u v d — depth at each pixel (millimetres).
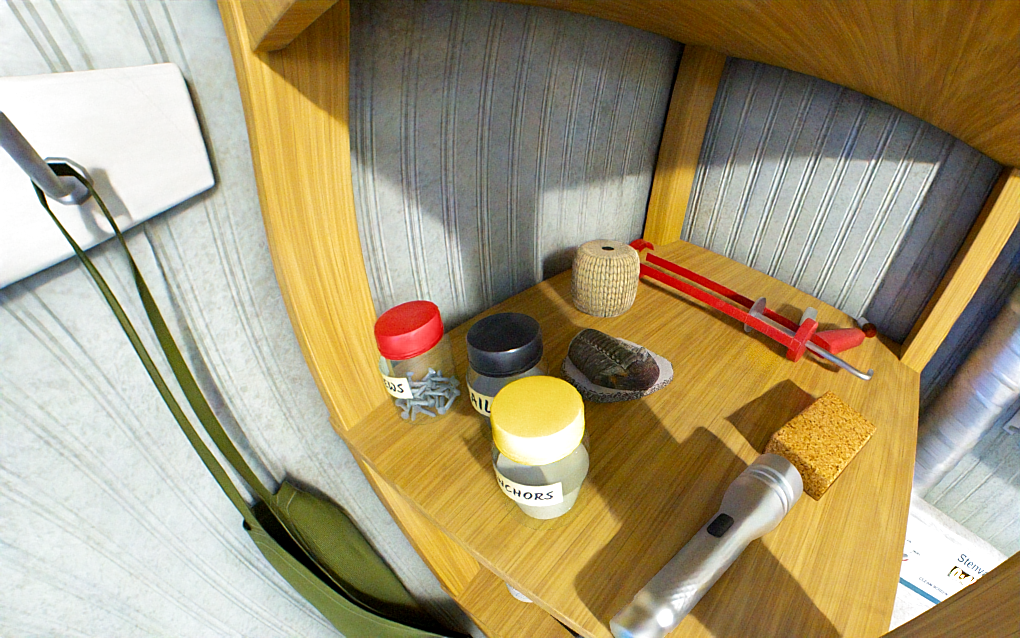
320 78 62
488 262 348
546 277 447
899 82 207
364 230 199
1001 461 606
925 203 408
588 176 391
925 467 590
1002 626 116
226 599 183
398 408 278
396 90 130
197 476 135
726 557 240
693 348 411
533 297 410
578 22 195
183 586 129
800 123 402
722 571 241
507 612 555
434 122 183
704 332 436
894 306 537
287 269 133
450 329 355
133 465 71
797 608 264
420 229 249
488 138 241
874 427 359
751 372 409
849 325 556
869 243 489
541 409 200
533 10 151
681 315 448
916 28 87
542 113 267
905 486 366
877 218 458
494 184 287
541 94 246
